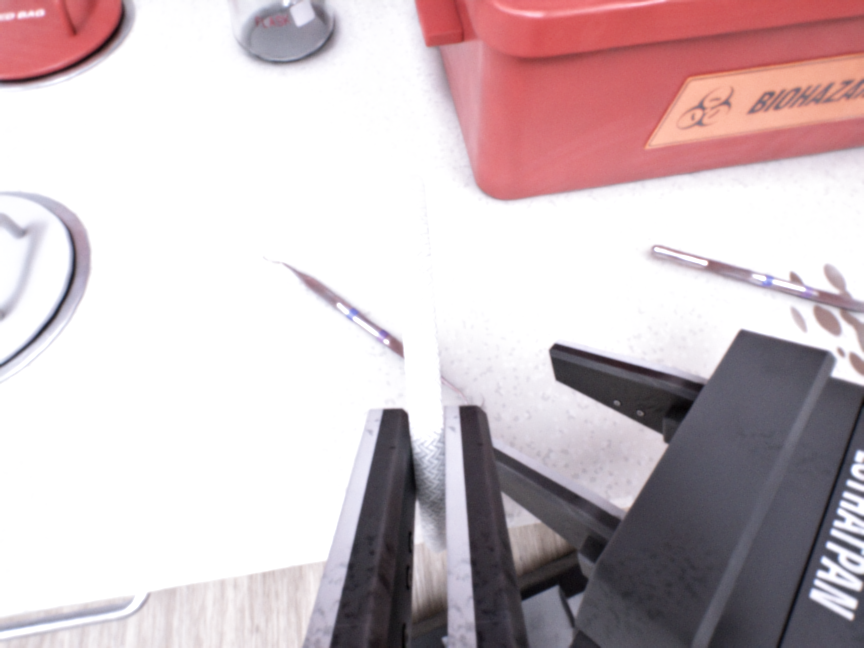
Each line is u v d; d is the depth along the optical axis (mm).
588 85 209
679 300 264
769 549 94
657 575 95
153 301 267
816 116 262
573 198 294
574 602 786
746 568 93
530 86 204
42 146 317
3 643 949
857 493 97
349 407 240
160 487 225
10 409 242
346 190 299
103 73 347
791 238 280
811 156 306
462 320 260
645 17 176
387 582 55
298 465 228
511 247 280
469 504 64
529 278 271
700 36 194
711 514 101
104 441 234
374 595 52
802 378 117
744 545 95
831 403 113
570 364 173
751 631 86
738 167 303
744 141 274
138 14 376
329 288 269
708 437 114
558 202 293
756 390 119
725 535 97
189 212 293
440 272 273
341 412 239
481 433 81
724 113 244
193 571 210
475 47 216
